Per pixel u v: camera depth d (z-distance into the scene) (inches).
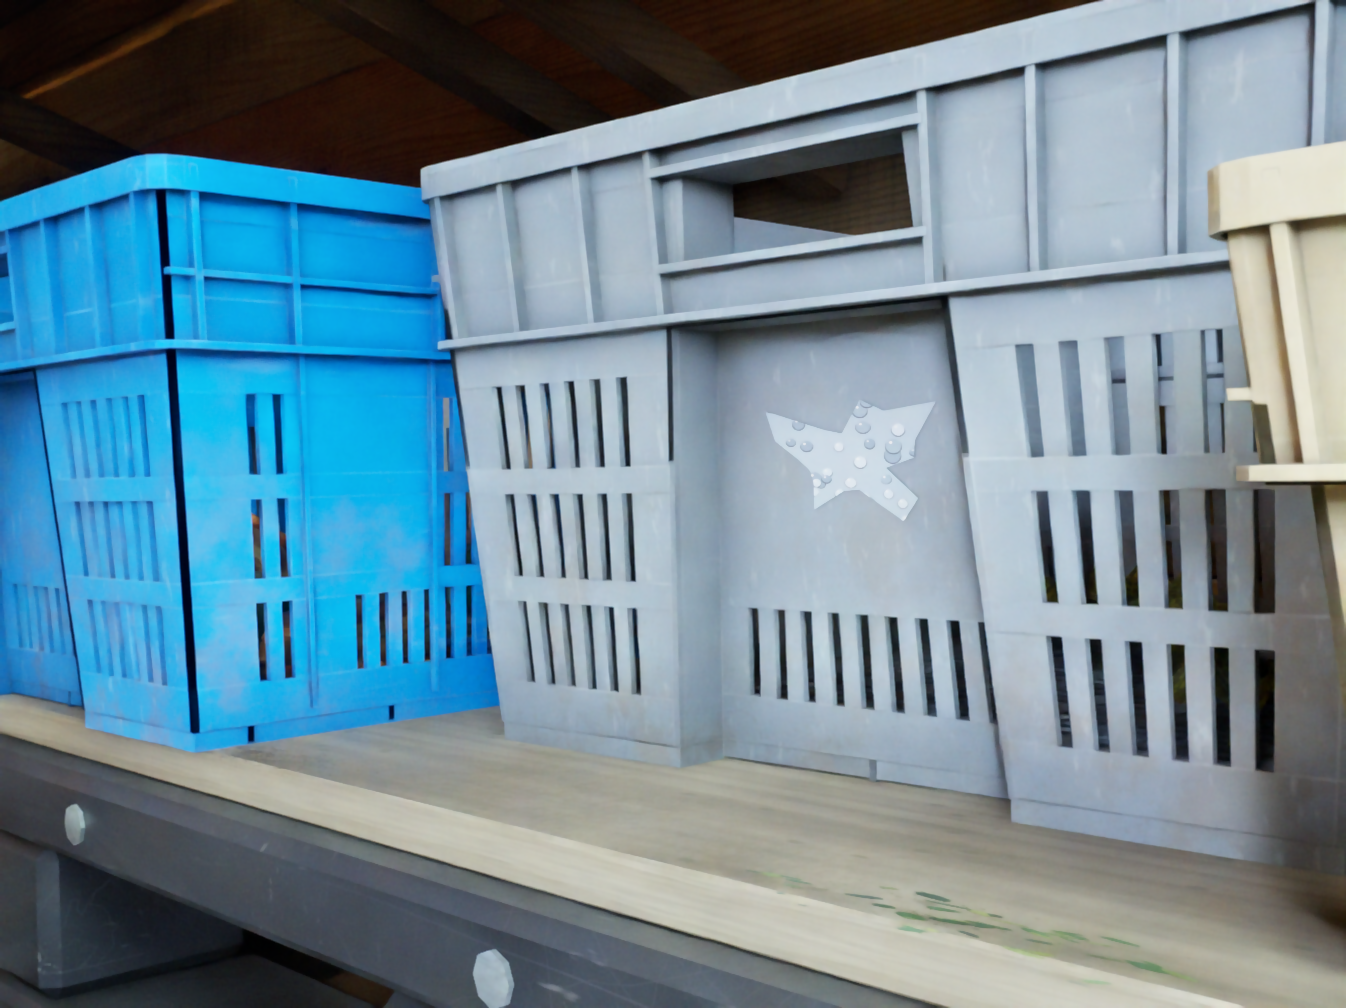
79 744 29.16
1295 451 11.96
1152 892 15.98
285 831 22.84
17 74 108.15
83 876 29.65
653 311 22.49
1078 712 18.42
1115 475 17.75
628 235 22.67
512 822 19.78
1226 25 16.30
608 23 45.62
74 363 26.84
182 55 90.30
